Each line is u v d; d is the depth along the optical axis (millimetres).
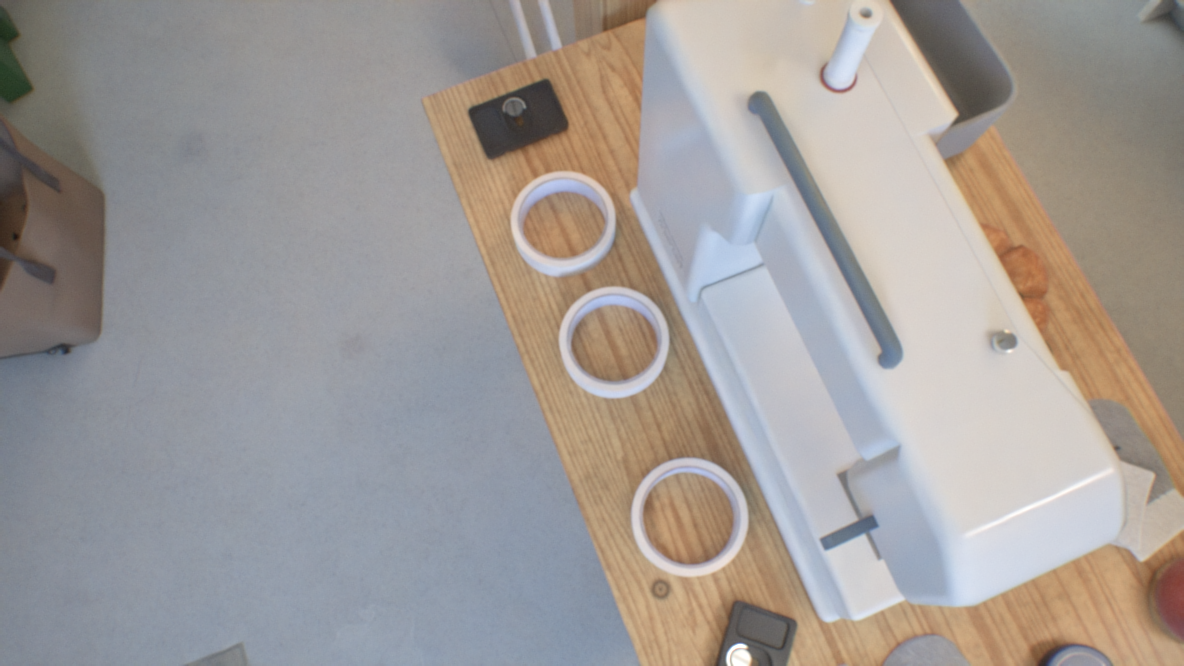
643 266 767
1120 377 727
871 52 491
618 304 756
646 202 725
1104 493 423
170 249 1589
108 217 1611
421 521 1432
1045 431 429
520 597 1392
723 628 675
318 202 1610
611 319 753
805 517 628
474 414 1483
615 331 750
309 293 1556
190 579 1411
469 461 1460
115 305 1558
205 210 1611
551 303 759
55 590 1410
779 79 487
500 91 823
